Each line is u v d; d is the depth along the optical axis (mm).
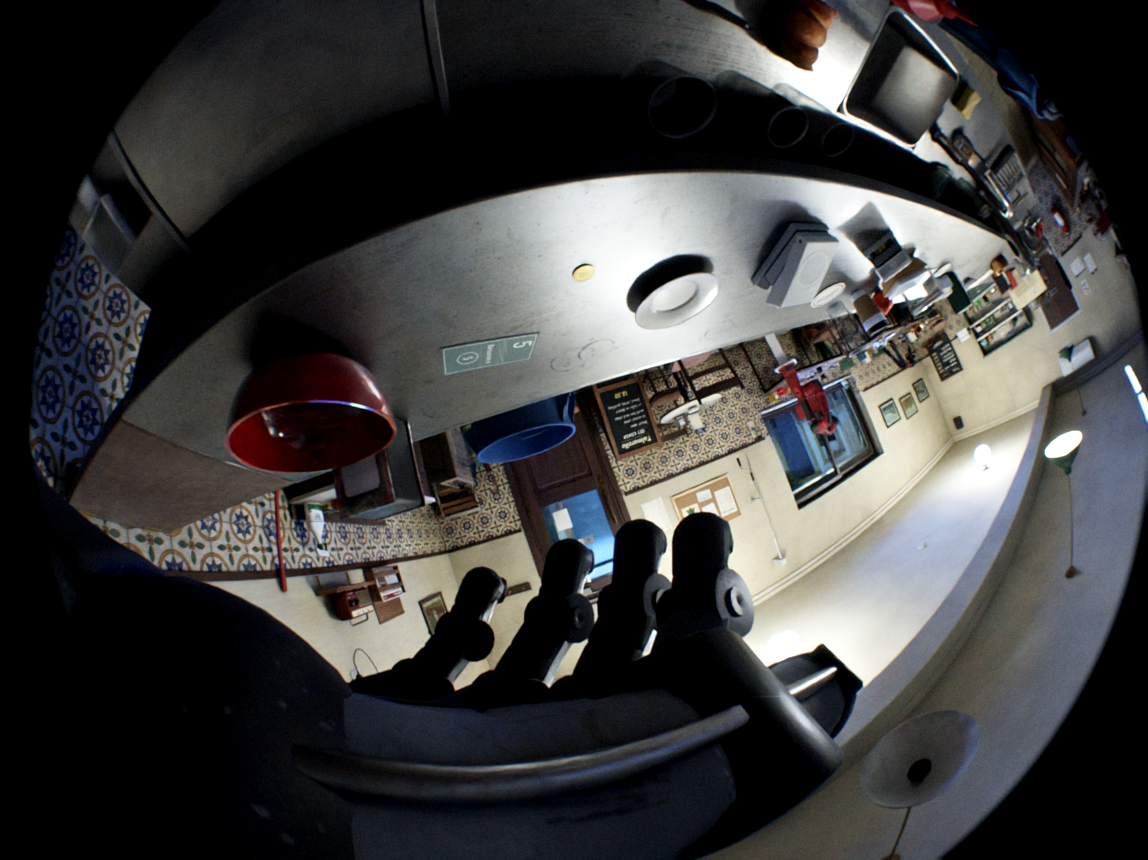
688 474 3718
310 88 138
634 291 409
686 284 421
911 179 479
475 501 3292
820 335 3373
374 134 235
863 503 3744
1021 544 976
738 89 294
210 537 661
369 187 294
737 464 3789
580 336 472
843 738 767
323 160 228
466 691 57
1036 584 588
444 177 332
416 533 2710
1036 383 2115
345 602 1241
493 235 255
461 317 341
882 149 393
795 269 375
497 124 290
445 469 2499
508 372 496
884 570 2329
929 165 417
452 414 559
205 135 90
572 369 566
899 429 4140
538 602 85
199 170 117
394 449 443
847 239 409
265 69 83
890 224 382
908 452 4037
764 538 3550
